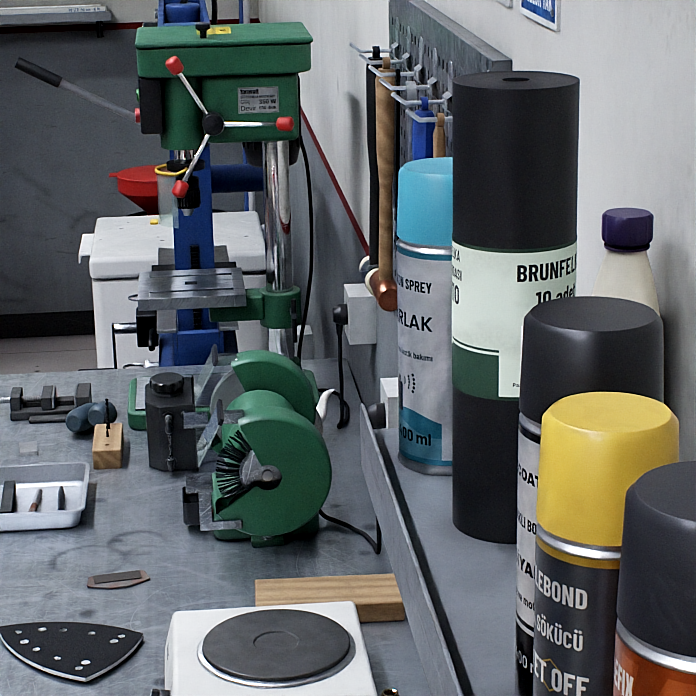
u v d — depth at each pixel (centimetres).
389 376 270.0
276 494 241.1
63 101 640.2
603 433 63.1
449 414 108.7
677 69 106.3
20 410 306.3
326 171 369.4
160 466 280.1
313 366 332.4
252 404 253.1
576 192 95.6
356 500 266.5
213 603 232.3
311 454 239.8
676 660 53.8
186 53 284.9
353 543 250.6
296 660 199.0
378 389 286.8
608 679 65.6
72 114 642.0
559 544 65.2
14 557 248.4
